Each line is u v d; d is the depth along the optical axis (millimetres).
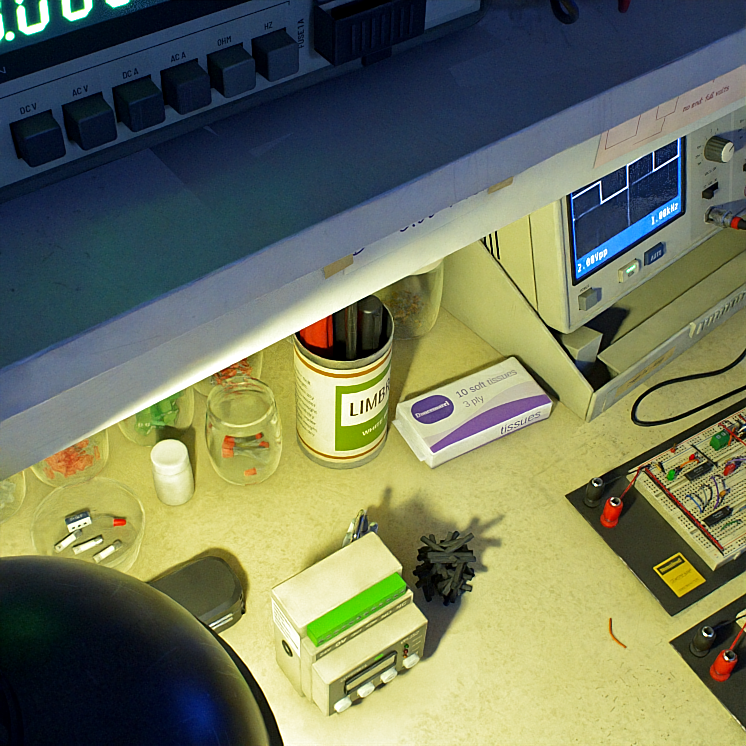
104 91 332
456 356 864
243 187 354
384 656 629
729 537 743
